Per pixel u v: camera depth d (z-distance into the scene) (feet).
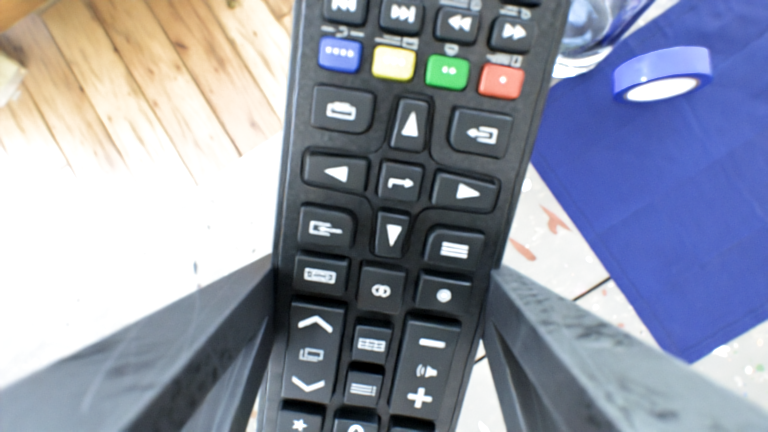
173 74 3.963
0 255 4.008
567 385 0.177
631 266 1.101
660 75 0.937
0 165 4.073
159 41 4.000
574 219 1.123
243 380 0.245
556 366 0.186
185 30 3.980
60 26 4.111
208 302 0.225
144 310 1.223
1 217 4.035
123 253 1.241
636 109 1.125
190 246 1.223
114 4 4.072
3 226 4.026
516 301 0.231
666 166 1.108
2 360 1.255
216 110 3.896
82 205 3.962
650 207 1.105
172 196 3.884
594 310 1.105
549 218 1.132
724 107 1.105
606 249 1.110
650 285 1.093
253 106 3.864
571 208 1.125
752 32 1.111
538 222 1.134
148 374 0.167
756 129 1.094
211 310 0.217
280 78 3.858
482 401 1.117
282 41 3.881
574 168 1.130
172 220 1.233
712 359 1.070
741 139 1.094
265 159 1.219
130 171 3.951
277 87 3.855
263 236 1.204
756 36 1.109
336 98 0.232
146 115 3.963
